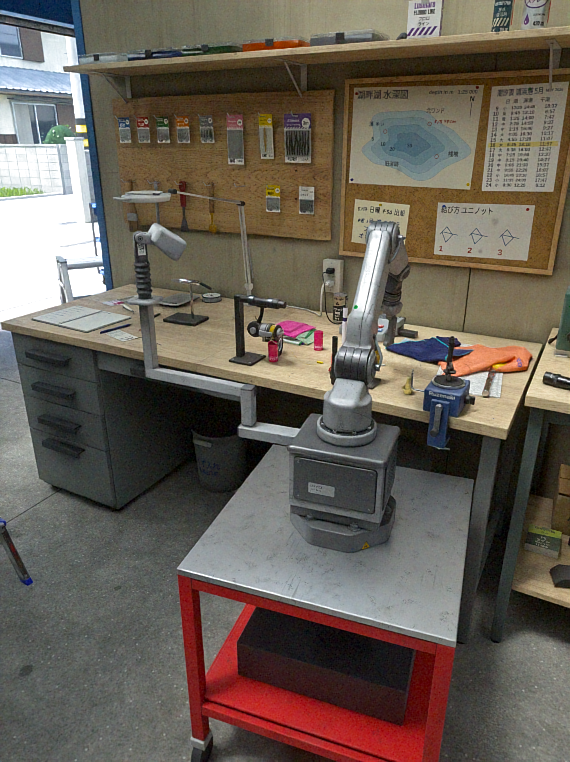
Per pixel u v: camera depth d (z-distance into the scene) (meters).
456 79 1.766
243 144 2.169
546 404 1.367
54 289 5.695
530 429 1.430
